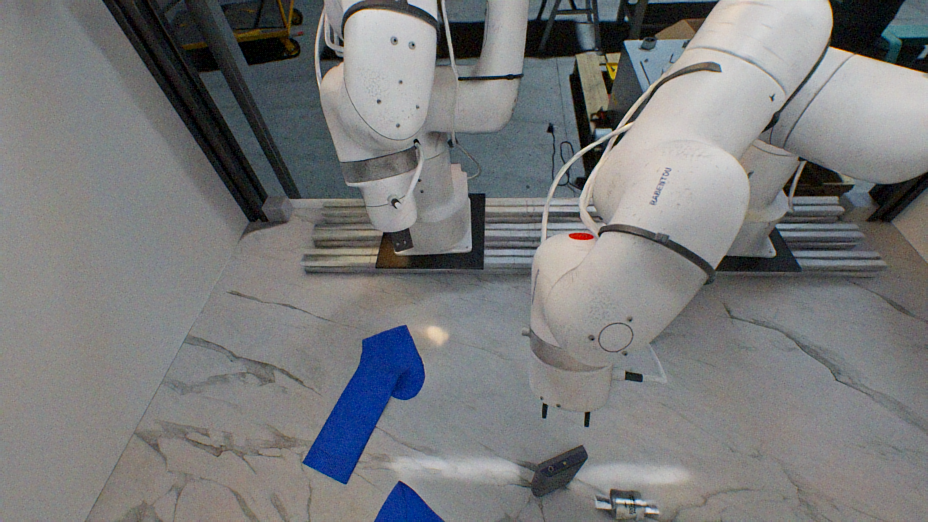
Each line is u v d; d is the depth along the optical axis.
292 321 0.638
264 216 0.775
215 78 2.778
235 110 2.484
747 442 0.492
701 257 0.252
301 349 0.606
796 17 0.250
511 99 0.473
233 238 0.743
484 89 0.458
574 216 0.736
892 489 0.453
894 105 0.279
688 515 0.448
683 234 0.246
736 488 0.462
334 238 0.719
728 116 0.268
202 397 0.566
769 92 0.264
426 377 0.567
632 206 0.258
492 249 0.712
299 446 0.517
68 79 0.454
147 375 0.560
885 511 0.441
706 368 0.554
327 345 0.608
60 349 0.448
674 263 0.252
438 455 0.501
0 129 0.392
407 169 0.393
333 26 0.370
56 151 0.442
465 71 0.472
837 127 0.300
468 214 0.678
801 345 0.568
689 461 0.482
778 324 0.590
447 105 0.474
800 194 1.737
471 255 0.659
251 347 0.613
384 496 0.476
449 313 0.632
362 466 0.498
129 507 0.483
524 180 1.917
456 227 0.641
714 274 0.256
